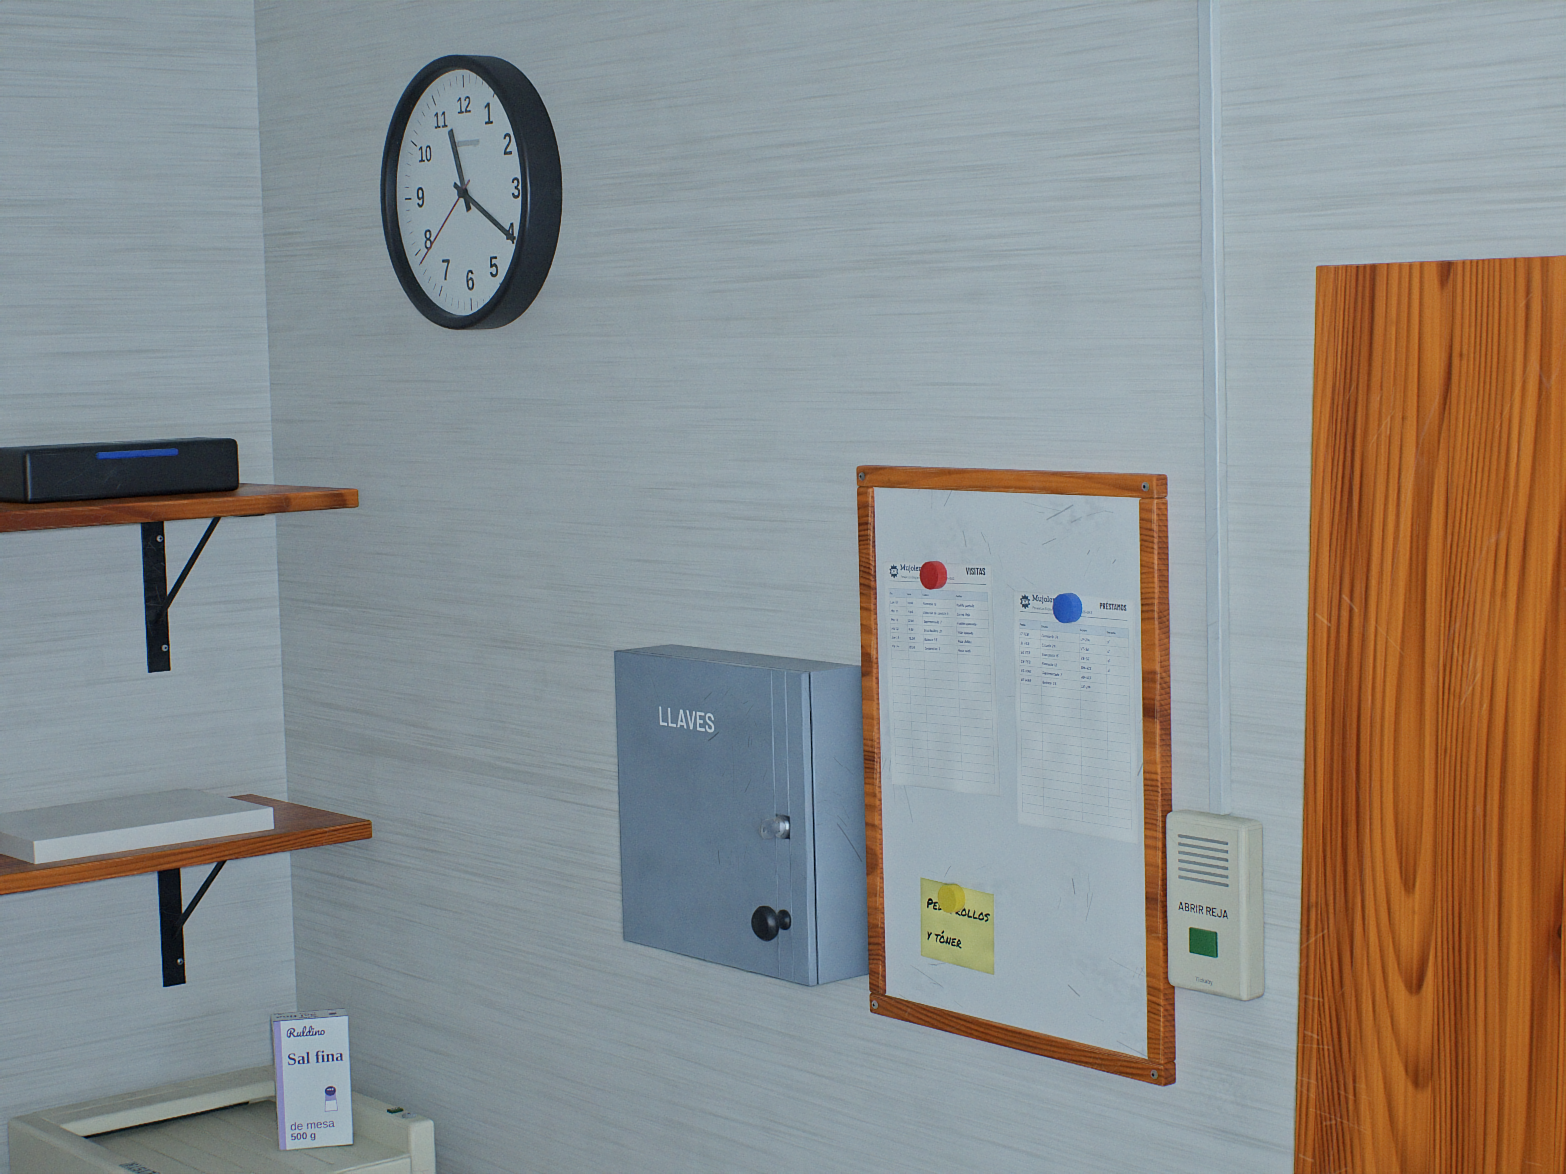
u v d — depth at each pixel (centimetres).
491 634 323.8
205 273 352.1
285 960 364.2
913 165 263.3
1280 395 231.5
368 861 348.8
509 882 324.9
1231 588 237.2
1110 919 249.4
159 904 352.4
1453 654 210.0
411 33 327.0
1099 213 245.5
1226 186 234.2
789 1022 287.3
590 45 300.5
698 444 291.5
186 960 355.3
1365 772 216.6
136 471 327.5
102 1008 348.4
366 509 342.7
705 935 284.5
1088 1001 252.3
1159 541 241.3
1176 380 240.2
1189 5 235.7
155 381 348.6
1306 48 226.6
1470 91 214.8
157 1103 335.5
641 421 298.7
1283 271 230.2
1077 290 248.3
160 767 351.7
